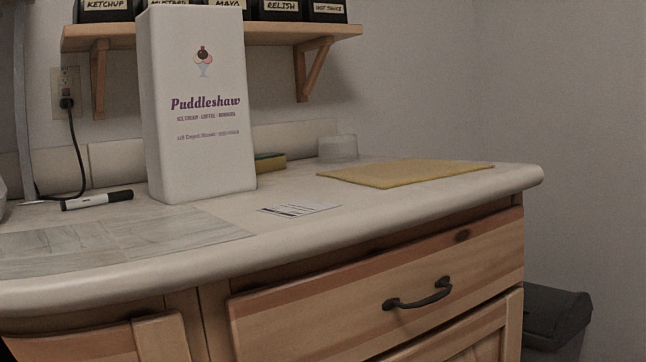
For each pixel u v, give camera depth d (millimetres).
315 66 1167
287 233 516
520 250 792
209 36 752
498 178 733
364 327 590
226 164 771
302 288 537
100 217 639
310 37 1121
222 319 501
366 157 1154
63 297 368
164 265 433
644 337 1176
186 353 454
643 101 1191
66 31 755
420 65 1514
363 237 568
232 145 778
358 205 617
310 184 818
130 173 983
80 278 386
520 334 806
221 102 766
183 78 724
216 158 759
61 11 905
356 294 583
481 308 746
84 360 389
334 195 700
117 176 966
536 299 1255
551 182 1484
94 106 937
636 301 1221
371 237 580
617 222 1288
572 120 1400
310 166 1068
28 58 865
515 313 791
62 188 894
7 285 341
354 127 1361
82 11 788
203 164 745
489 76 1654
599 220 1341
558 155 1454
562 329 1138
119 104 989
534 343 1173
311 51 1278
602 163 1323
